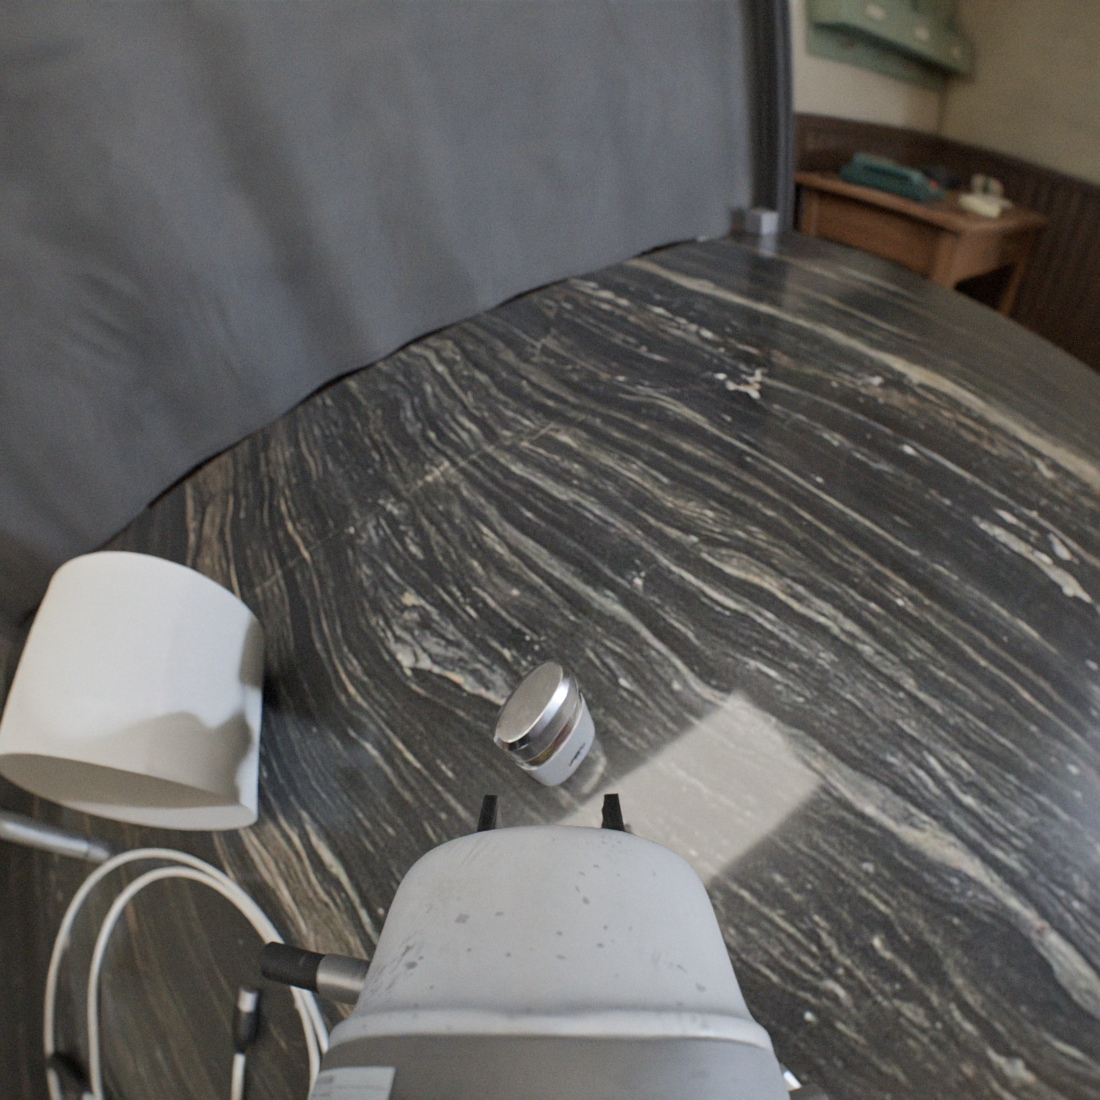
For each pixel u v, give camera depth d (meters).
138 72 0.152
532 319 0.462
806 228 0.831
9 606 0.335
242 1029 0.110
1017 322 0.956
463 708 0.214
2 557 0.300
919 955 0.105
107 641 0.125
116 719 0.113
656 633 0.221
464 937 0.061
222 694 0.161
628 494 0.279
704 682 0.201
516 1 0.254
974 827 0.128
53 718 0.097
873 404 0.296
